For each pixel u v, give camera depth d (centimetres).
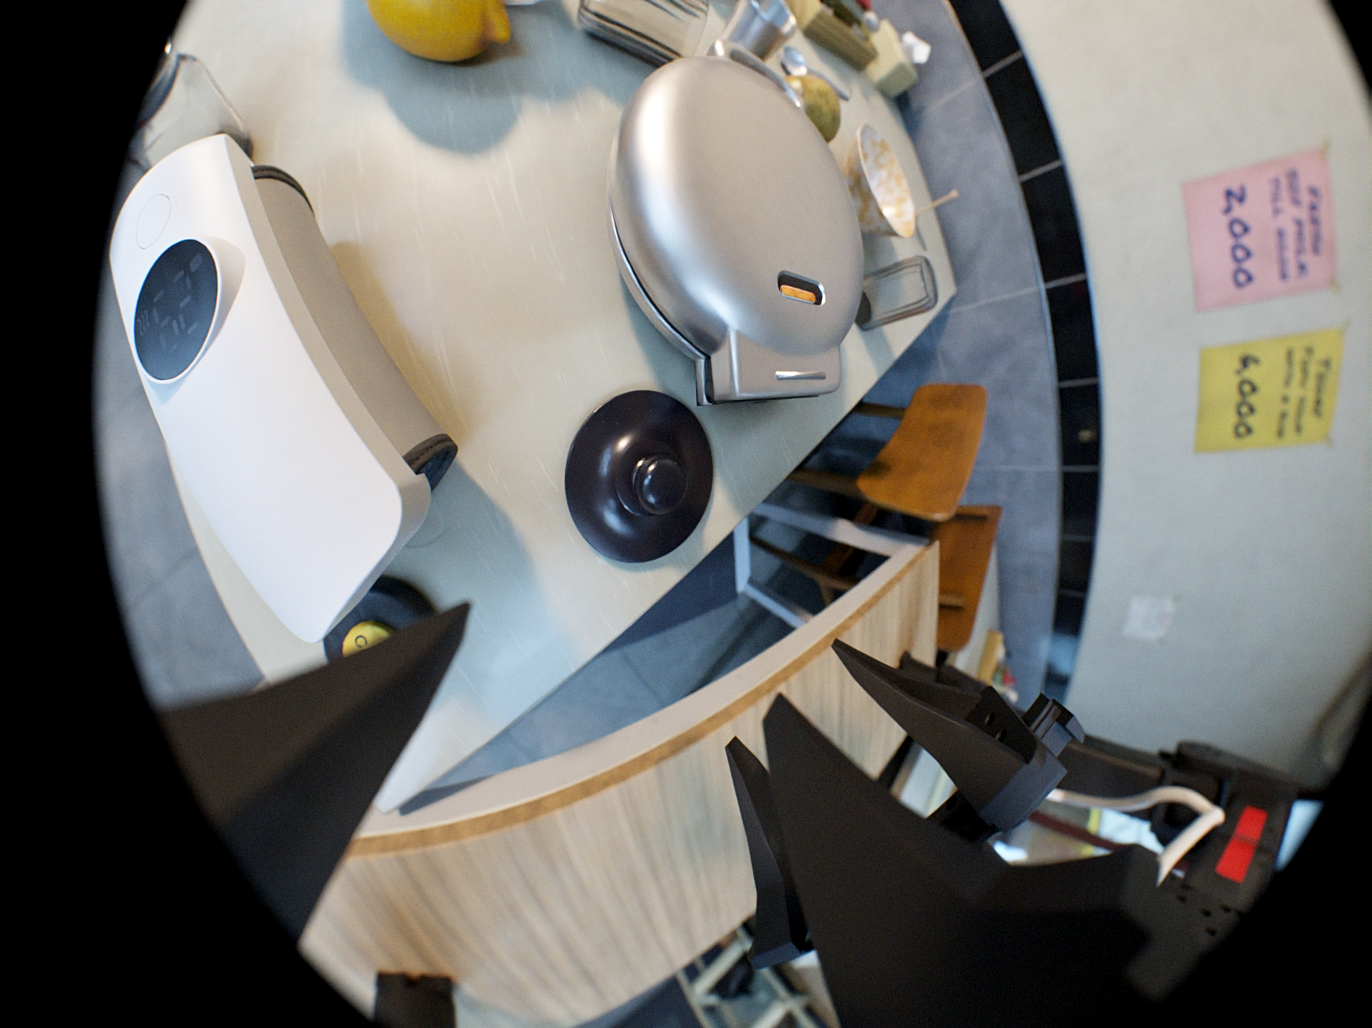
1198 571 40.8
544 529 15.1
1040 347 64.8
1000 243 63.6
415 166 11.0
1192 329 36.0
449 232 12.6
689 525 20.1
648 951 10.2
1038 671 91.0
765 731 6.2
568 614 15.2
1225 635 32.4
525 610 13.7
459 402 12.8
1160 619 50.5
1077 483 66.2
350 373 6.3
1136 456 52.4
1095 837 45.8
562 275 16.8
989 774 5.8
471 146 13.1
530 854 8.9
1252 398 26.8
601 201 18.6
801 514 71.2
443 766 8.7
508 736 52.8
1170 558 47.6
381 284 10.2
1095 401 57.6
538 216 15.9
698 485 20.9
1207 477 37.9
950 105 58.1
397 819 6.0
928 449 58.3
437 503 11.6
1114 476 58.0
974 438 55.5
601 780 13.5
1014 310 66.9
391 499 5.8
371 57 8.0
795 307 17.5
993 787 5.5
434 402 12.0
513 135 14.7
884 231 36.4
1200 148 24.0
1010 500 84.1
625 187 13.0
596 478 16.5
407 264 11.1
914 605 39.9
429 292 11.9
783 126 18.4
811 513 71.1
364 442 5.6
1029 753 5.6
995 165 57.2
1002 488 85.2
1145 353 45.8
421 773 7.7
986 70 48.9
